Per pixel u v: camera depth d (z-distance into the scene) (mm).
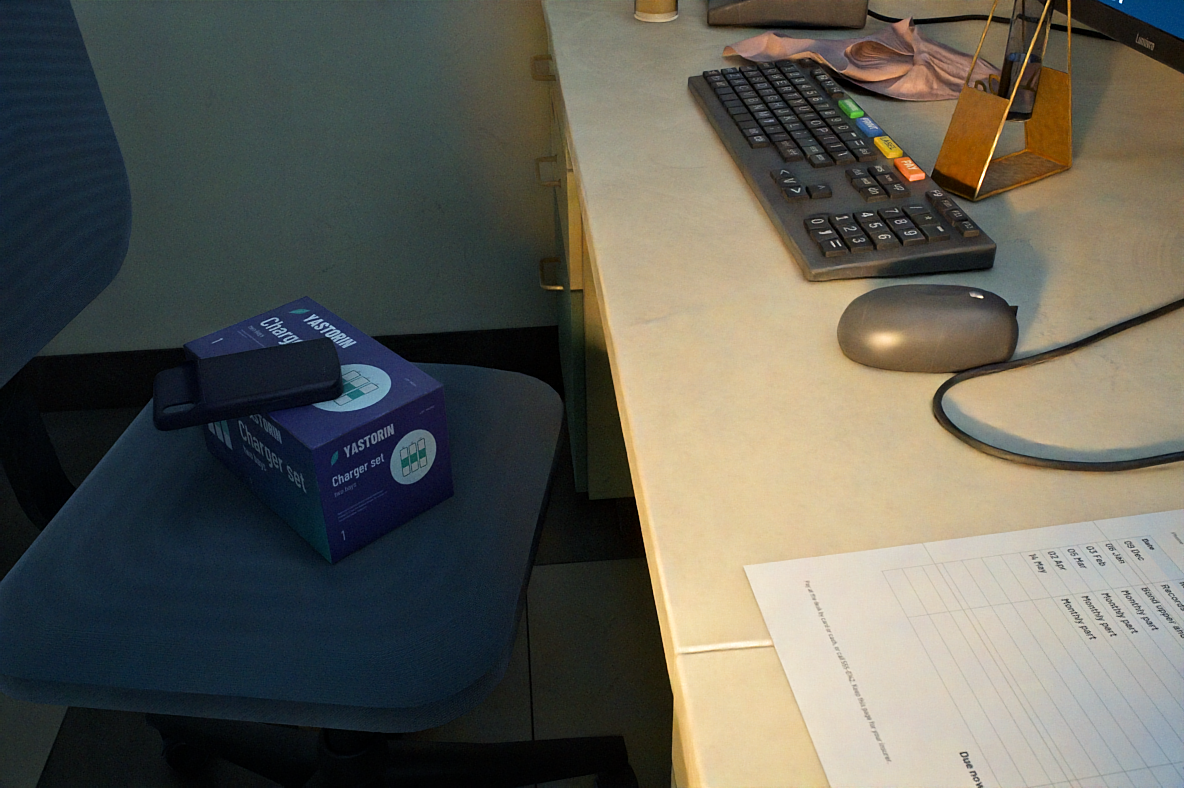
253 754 1229
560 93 1156
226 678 813
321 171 1839
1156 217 845
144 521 946
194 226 1864
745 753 428
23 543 1702
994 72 1148
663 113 1054
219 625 838
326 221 1884
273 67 1745
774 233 826
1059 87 889
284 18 1710
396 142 1827
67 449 1910
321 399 889
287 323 1001
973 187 866
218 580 883
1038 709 443
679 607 495
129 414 1999
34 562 899
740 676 461
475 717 1411
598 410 1585
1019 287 750
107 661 824
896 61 1145
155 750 1371
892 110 1056
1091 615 487
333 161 1832
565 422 1967
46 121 938
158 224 1855
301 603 859
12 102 894
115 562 901
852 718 440
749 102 1022
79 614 849
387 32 1737
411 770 1183
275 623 840
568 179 1407
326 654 814
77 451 1905
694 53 1221
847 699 449
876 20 1331
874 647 472
